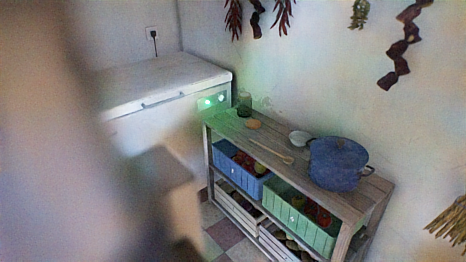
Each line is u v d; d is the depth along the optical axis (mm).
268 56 1455
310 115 1373
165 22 1982
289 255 1394
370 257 1394
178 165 326
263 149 1332
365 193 1083
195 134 1722
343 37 1099
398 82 997
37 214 70
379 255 1345
